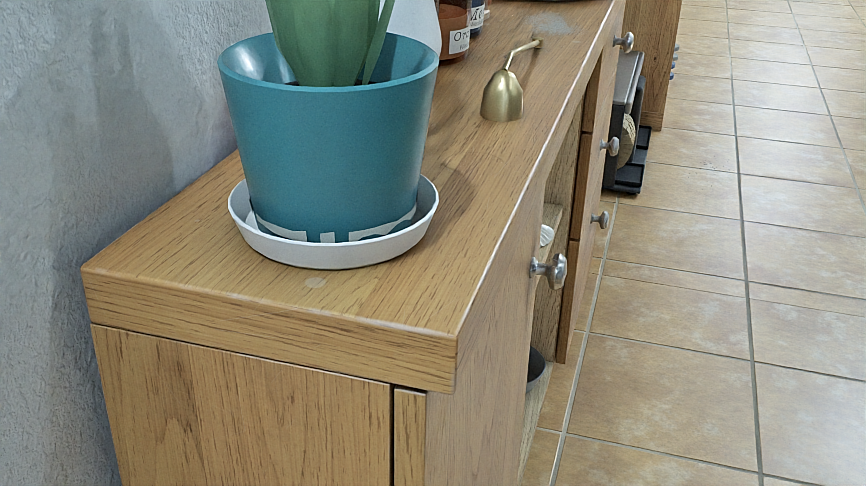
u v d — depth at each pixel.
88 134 0.478
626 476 1.339
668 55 2.598
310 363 0.446
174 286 0.449
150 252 0.477
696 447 1.403
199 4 0.568
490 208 0.538
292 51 0.438
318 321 0.431
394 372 0.432
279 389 0.461
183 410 0.490
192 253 0.477
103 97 0.486
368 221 0.461
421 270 0.466
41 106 0.439
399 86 0.424
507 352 0.717
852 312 1.784
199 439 0.498
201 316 0.452
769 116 2.862
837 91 3.123
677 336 1.688
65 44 0.449
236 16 0.619
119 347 0.481
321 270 0.464
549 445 1.398
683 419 1.465
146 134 0.532
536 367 1.431
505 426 0.783
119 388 0.497
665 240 2.050
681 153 2.548
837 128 2.774
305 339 0.439
